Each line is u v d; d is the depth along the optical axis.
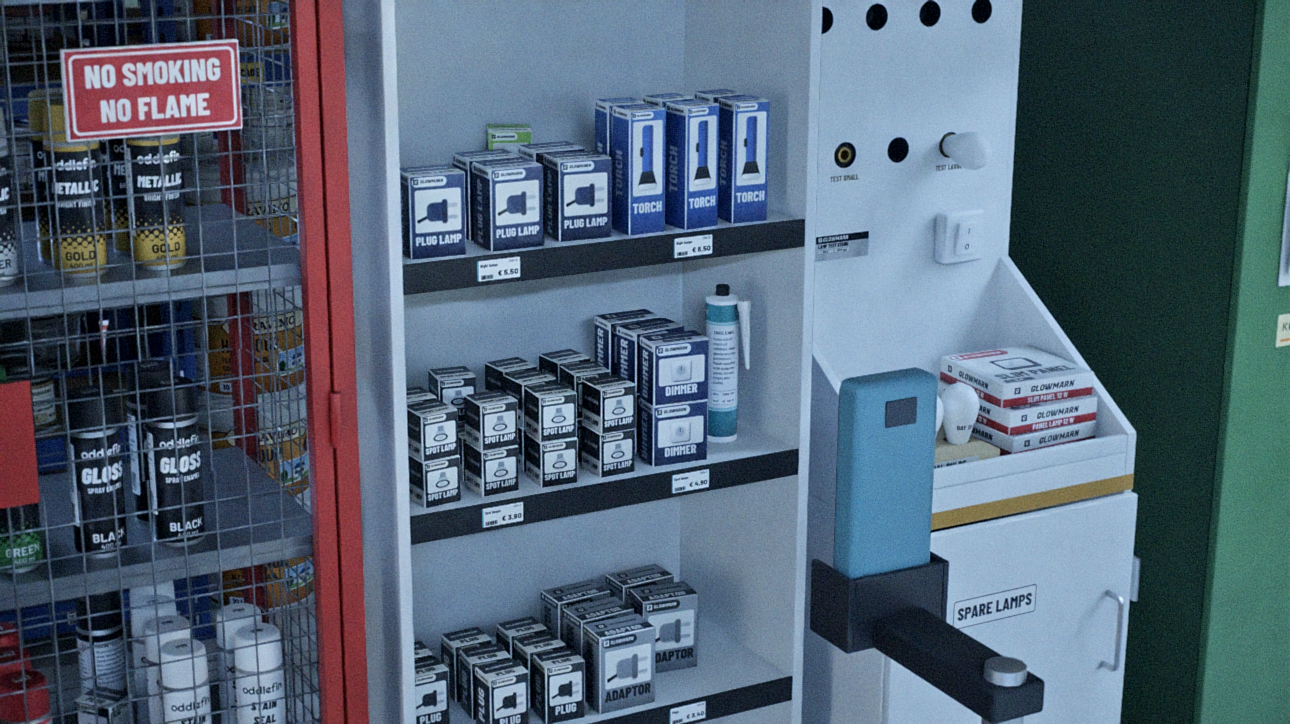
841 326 3.209
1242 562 3.518
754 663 3.076
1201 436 3.474
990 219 3.298
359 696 2.646
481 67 2.915
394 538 2.662
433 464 2.679
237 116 2.378
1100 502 3.089
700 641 3.153
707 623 3.220
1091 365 3.706
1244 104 3.284
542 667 2.860
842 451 1.285
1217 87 3.333
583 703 2.890
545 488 2.768
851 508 1.285
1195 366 3.464
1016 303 3.305
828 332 3.200
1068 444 3.059
